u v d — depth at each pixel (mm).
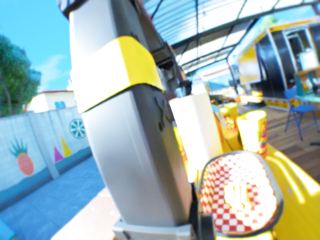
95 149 69
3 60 2499
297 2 1638
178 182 66
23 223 1188
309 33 1697
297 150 1152
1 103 3537
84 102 68
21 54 3181
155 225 62
